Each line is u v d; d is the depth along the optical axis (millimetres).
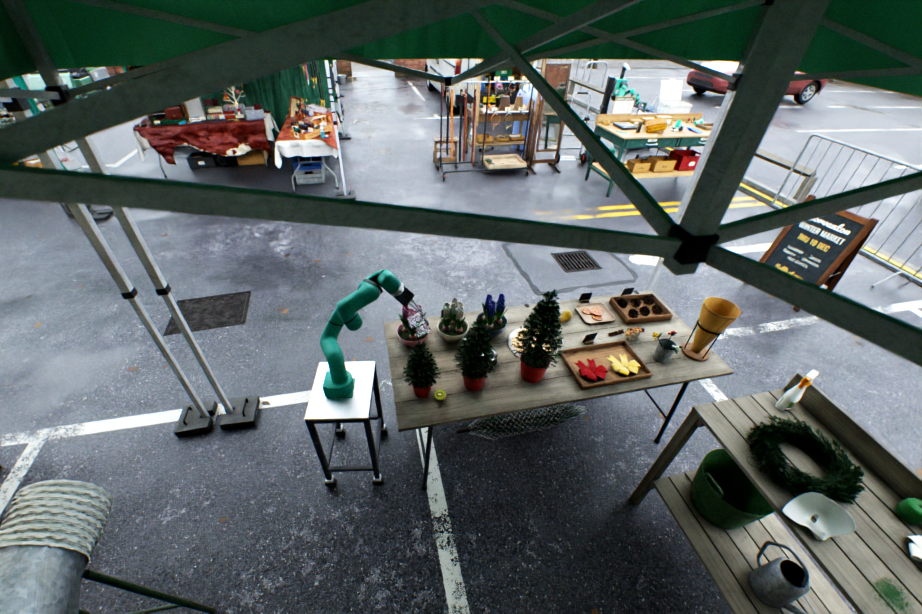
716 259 469
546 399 1886
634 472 2385
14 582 1010
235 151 5936
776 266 3771
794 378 1727
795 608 1534
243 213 348
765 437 1512
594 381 1953
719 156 427
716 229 475
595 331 2272
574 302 2481
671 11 1654
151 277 1876
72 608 1086
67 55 1339
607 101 6252
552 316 1685
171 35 1368
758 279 420
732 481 1975
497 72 8853
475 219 401
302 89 7007
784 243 3702
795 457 1510
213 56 285
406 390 1912
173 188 322
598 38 1638
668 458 1895
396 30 298
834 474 1408
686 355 2126
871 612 1117
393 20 294
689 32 1723
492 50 1618
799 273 3613
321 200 356
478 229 409
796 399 1620
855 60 1436
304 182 5770
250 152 6294
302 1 1389
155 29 1348
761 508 1807
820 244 3463
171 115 5673
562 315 2308
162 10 1320
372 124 8454
